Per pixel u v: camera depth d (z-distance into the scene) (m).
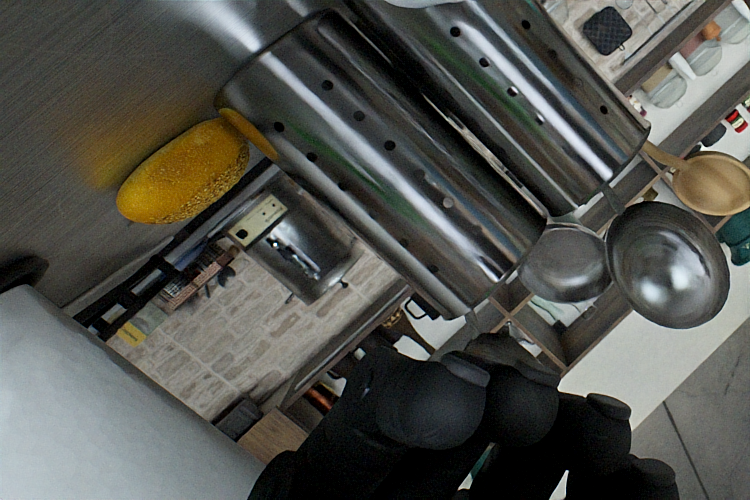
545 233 0.498
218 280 2.515
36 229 0.314
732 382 3.005
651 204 0.393
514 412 0.121
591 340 2.808
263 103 0.352
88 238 0.441
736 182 0.524
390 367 0.123
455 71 0.377
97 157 0.287
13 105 0.179
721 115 2.799
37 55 0.165
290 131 0.357
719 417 2.886
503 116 0.386
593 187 0.399
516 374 0.125
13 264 0.335
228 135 0.383
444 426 0.111
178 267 2.224
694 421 2.975
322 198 0.376
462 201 0.385
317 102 0.356
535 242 0.405
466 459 0.135
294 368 2.831
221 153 0.377
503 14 0.380
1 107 0.175
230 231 2.368
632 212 0.390
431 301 0.400
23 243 0.319
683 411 3.080
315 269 2.430
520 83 0.381
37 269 0.352
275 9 0.298
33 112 0.193
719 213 0.528
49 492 0.304
